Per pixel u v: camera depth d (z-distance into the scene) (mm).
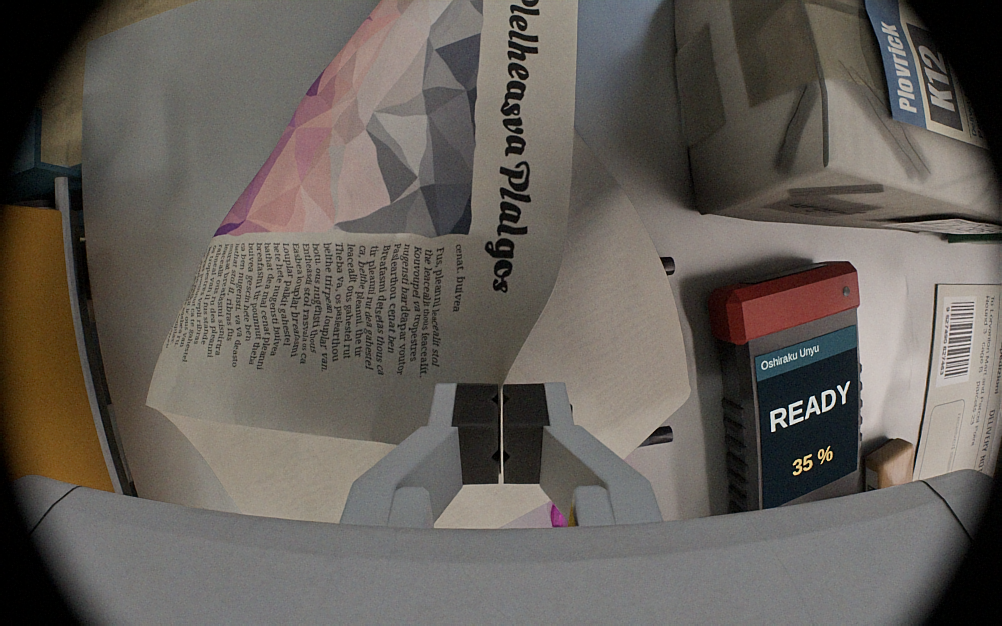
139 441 173
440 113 117
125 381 169
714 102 149
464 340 122
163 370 131
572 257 148
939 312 195
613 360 154
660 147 174
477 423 88
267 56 157
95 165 155
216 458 175
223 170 162
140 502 56
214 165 161
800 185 122
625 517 66
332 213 124
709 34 141
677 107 172
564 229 111
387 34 117
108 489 165
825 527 52
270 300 127
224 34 154
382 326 127
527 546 54
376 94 118
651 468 192
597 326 150
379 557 52
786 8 99
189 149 159
